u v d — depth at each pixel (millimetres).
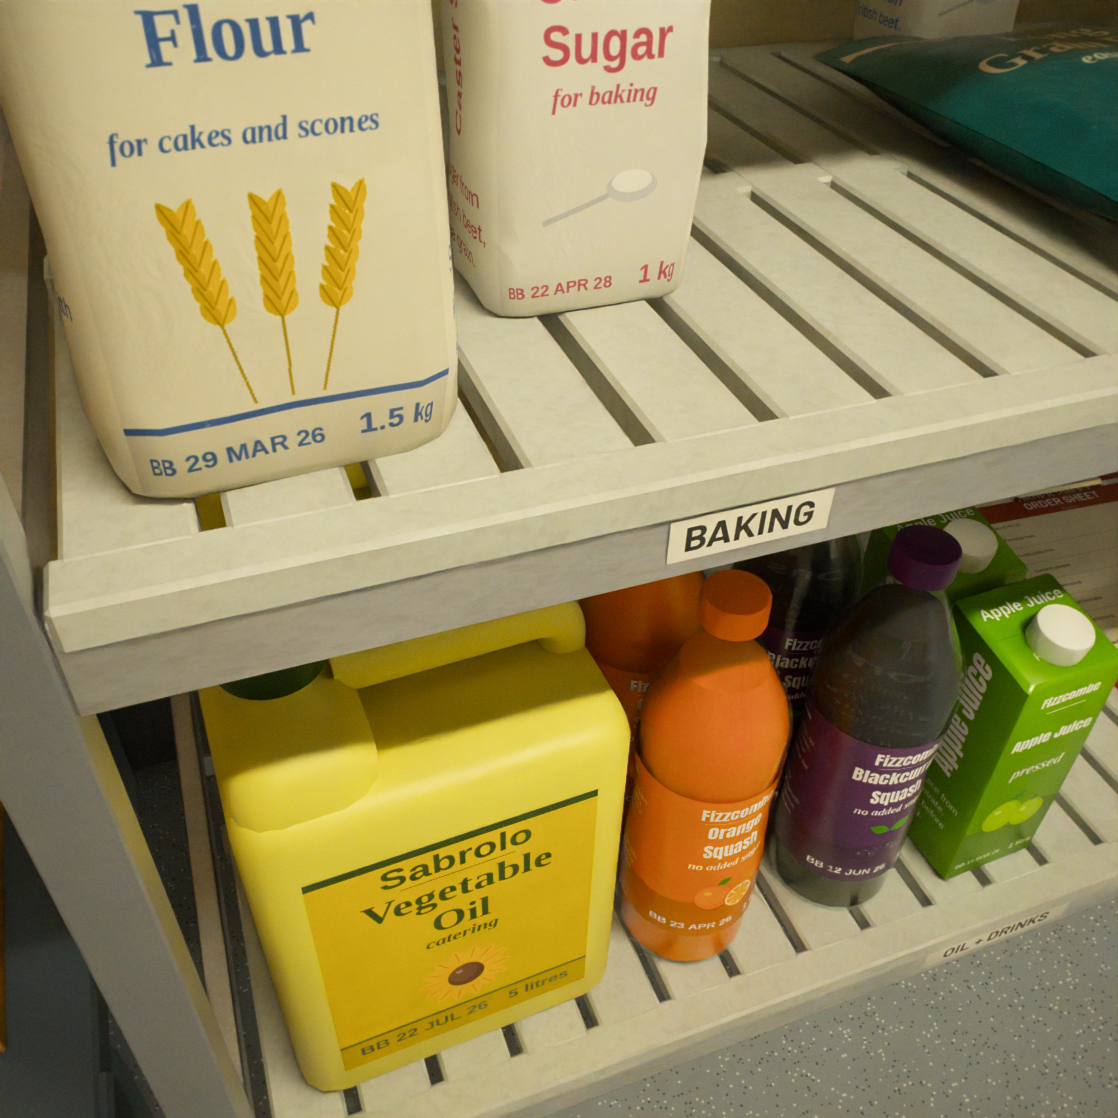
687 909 598
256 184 265
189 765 766
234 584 296
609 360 389
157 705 958
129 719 957
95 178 250
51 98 239
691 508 342
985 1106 746
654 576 359
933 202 516
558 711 478
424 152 281
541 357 389
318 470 331
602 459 340
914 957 662
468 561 322
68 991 590
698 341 411
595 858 525
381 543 307
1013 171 510
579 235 394
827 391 375
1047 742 618
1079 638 579
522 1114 602
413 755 457
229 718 438
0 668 284
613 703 486
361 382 312
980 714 614
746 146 572
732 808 539
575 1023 613
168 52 241
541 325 409
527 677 494
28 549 292
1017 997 809
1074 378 387
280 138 262
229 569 295
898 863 710
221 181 262
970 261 463
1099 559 946
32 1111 541
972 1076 762
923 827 696
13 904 631
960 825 657
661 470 336
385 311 301
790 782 640
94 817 331
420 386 320
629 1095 747
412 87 270
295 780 423
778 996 629
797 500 360
